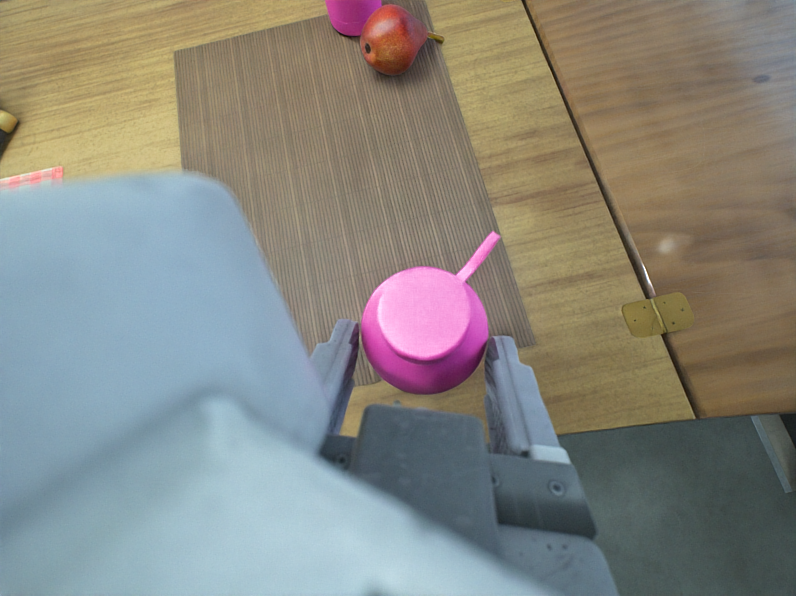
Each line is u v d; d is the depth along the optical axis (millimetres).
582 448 1185
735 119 401
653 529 1115
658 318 352
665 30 436
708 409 330
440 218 390
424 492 70
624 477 1156
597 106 416
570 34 444
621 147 401
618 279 365
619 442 1182
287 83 449
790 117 397
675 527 1113
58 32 502
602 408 336
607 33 441
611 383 341
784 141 390
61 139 455
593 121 412
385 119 426
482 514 67
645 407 333
